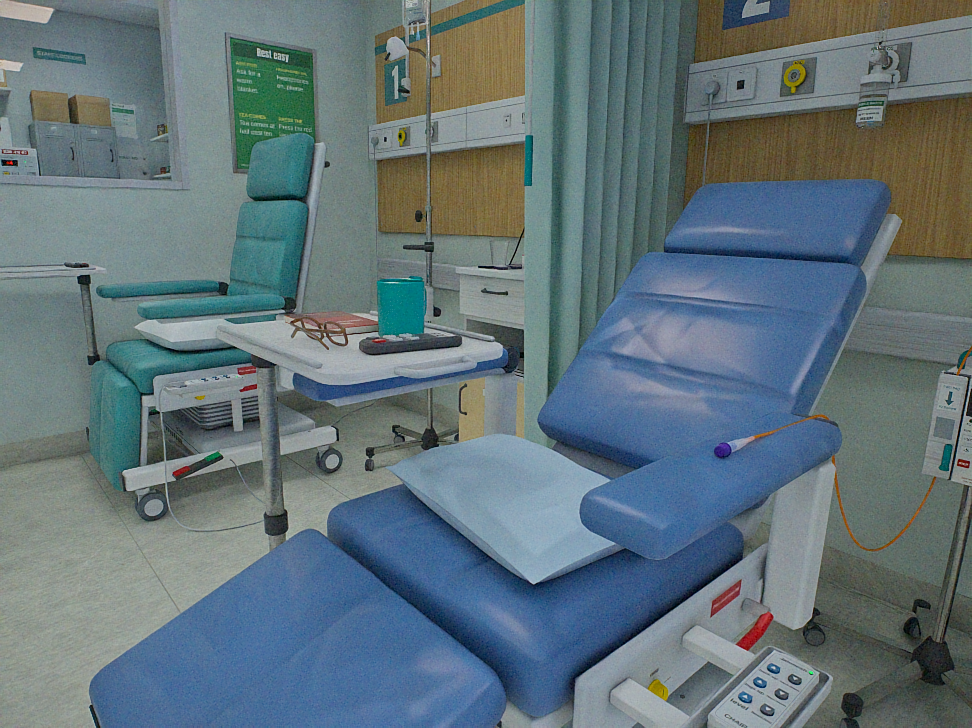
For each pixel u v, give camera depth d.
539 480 0.964
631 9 1.733
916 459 1.627
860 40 1.523
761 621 0.934
